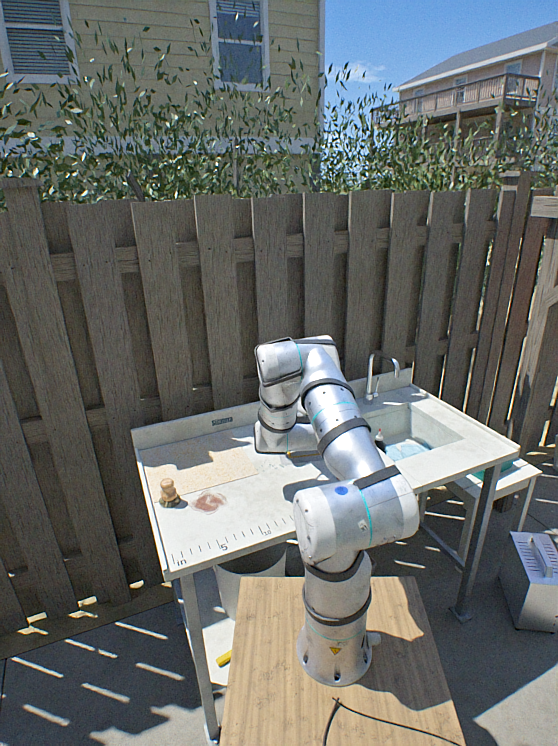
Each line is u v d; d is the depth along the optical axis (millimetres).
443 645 1811
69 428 1635
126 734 1527
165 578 1101
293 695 813
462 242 2106
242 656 888
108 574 1948
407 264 2006
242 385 1883
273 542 1211
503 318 2400
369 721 766
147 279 1562
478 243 2137
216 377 1818
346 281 1926
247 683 836
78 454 1687
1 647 1839
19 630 1873
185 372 1754
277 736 749
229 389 1864
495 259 2223
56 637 1885
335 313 2012
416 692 810
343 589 739
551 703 1573
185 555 1151
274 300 1798
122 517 1945
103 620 1963
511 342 2514
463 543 2092
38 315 1452
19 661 1781
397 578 1058
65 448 1664
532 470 2111
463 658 1754
